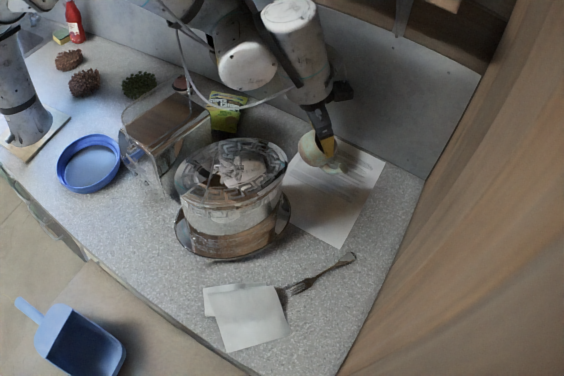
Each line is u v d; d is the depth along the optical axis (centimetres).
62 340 64.4
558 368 9.0
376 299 70.2
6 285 148.1
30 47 139.4
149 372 64.0
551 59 23.7
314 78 62.7
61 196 79.6
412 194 87.4
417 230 65.8
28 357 60.8
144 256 72.6
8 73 70.5
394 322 43.3
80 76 103.7
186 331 101.5
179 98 77.3
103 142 89.4
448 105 72.0
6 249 160.4
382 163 92.9
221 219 63.9
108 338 66.6
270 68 59.3
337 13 71.9
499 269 20.4
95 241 73.5
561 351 9.4
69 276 157.3
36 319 59.9
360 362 48.4
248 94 104.9
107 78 108.1
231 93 105.6
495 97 44.3
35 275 154.6
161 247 74.3
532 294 14.3
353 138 94.8
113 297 73.1
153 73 104.6
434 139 80.2
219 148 67.1
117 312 71.1
